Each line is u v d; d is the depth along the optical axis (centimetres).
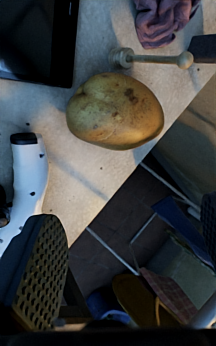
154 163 152.7
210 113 56.6
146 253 199.0
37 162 21.9
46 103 23.1
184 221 37.3
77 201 30.8
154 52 26.7
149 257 204.8
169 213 39.1
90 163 29.1
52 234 10.7
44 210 28.7
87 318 44.6
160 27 24.1
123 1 22.5
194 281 176.5
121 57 22.3
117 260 181.3
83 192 30.6
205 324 24.6
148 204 169.3
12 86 20.9
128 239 176.3
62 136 25.5
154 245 199.9
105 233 159.1
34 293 8.4
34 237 9.2
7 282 7.6
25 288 7.8
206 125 63.3
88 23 21.8
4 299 7.2
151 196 166.9
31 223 9.9
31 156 21.4
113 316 193.5
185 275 182.7
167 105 31.3
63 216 30.7
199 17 27.7
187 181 141.4
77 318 42.8
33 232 9.5
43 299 8.8
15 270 8.0
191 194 169.3
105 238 161.5
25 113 22.5
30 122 23.1
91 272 171.0
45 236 9.8
